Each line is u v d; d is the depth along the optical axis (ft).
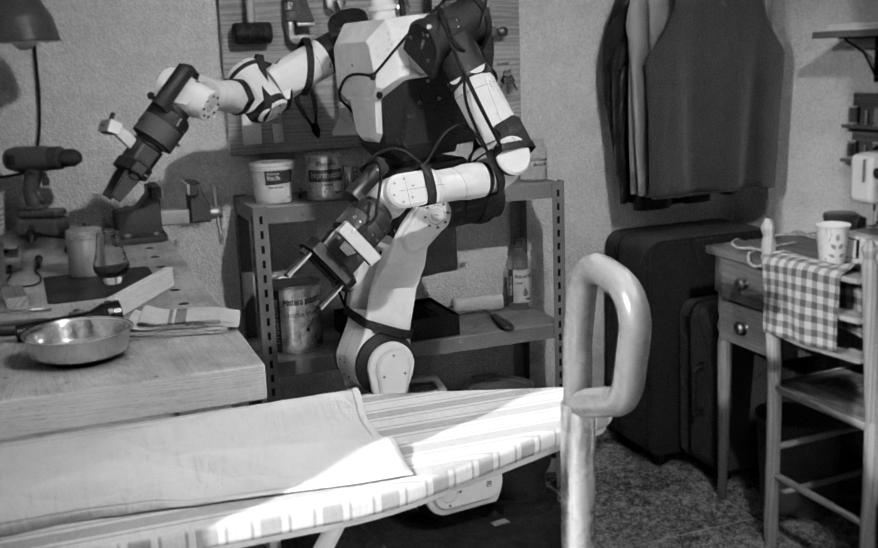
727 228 10.508
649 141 9.580
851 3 9.363
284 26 9.185
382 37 6.897
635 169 9.912
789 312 7.760
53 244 7.854
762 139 9.999
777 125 10.001
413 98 7.058
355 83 7.253
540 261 10.608
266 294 8.637
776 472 8.508
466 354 10.493
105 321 4.901
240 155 9.343
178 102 6.674
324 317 9.890
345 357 7.553
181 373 4.416
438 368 10.409
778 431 8.440
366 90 7.120
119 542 3.024
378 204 6.010
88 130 8.850
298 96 9.223
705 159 9.822
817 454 9.000
